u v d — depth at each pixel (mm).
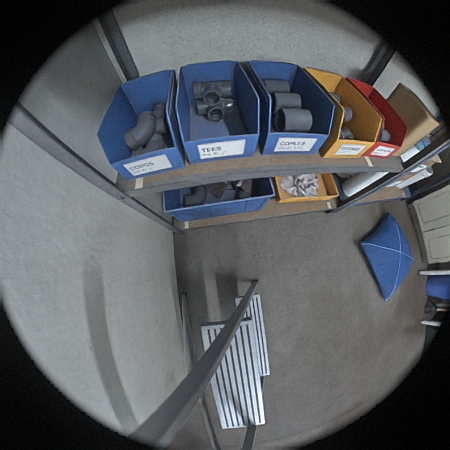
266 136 269
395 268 629
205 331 306
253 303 526
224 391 254
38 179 141
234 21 240
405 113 224
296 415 478
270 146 293
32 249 124
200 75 291
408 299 653
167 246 722
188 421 482
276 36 283
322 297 722
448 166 529
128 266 382
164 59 327
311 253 798
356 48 256
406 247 649
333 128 257
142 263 463
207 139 253
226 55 349
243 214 743
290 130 272
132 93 285
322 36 254
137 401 205
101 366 175
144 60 311
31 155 122
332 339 641
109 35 181
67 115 182
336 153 303
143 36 236
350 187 706
